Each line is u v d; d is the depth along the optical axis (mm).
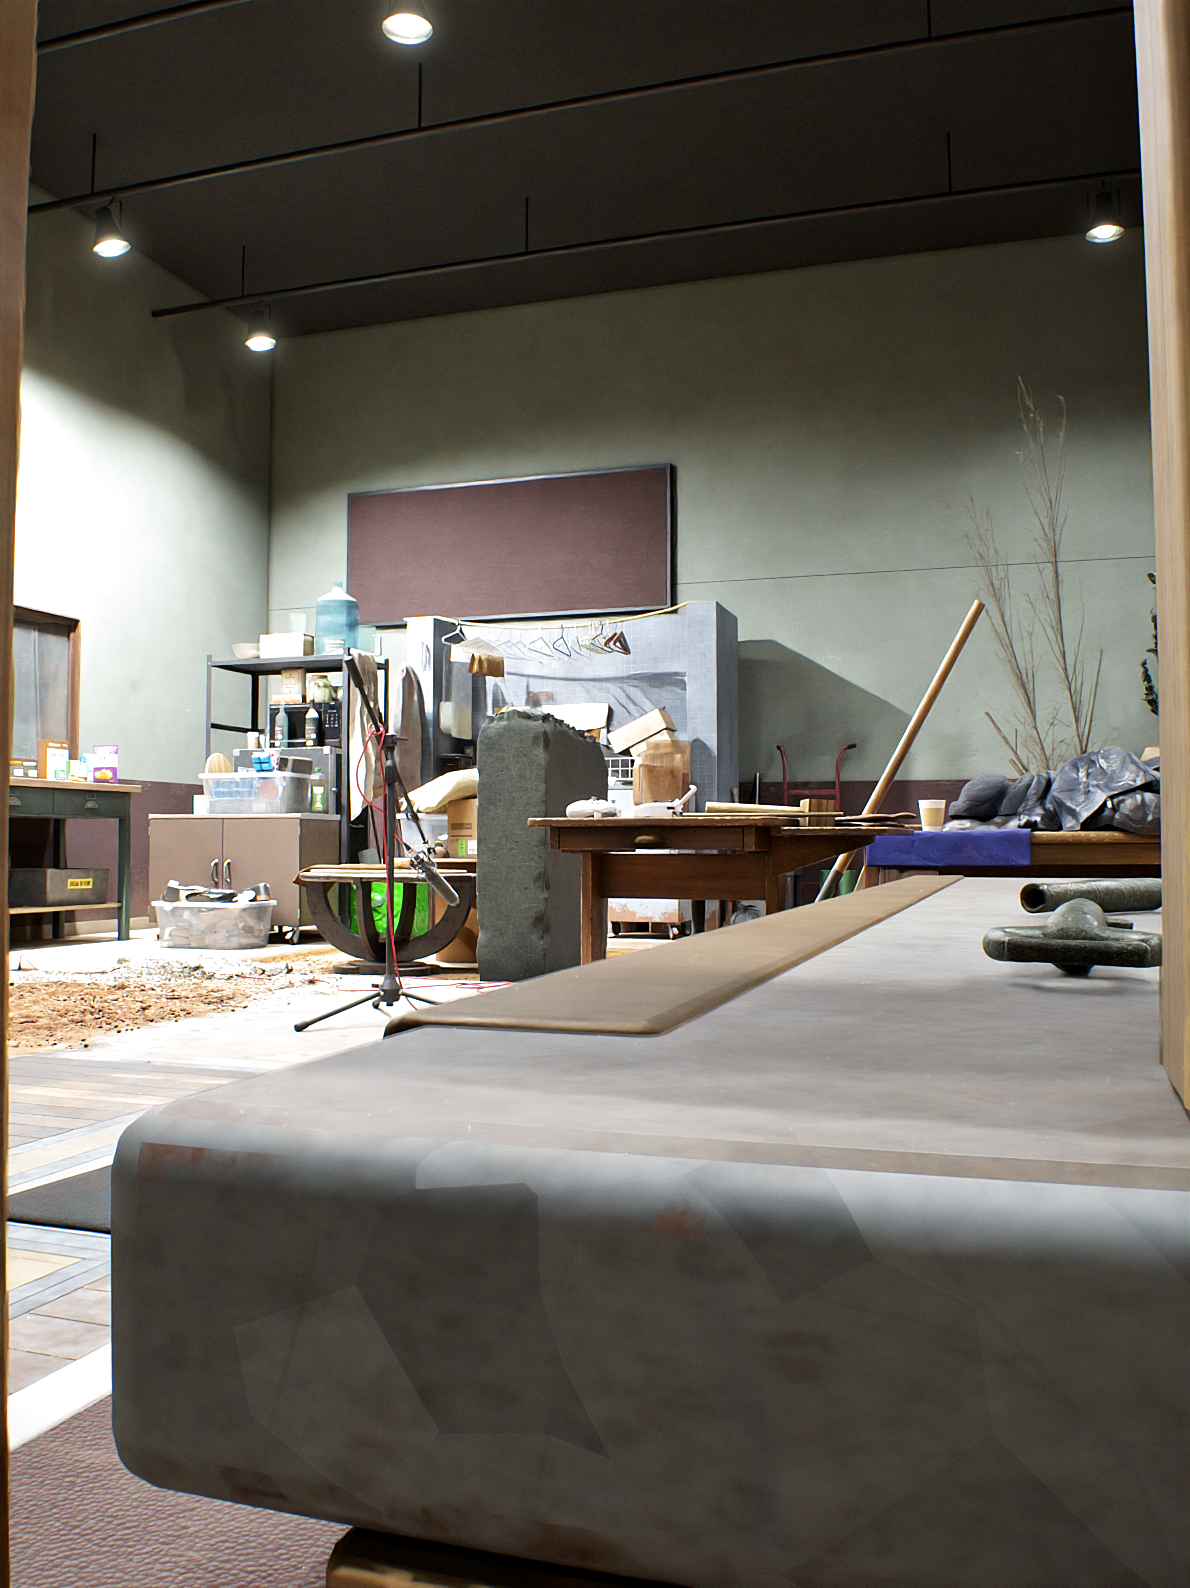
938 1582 79
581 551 9330
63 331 7973
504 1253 89
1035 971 210
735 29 6281
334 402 10063
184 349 9153
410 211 8161
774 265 8939
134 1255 98
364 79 6704
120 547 8492
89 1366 494
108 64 6524
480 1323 89
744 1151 87
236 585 9758
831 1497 81
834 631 8805
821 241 8569
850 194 7929
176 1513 386
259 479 10062
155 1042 3717
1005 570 8474
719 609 8287
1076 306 8391
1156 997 173
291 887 7336
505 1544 89
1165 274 95
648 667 8804
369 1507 92
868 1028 145
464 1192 90
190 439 9220
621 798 7887
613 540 9259
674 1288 85
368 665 8048
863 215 8199
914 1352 80
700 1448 84
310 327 10022
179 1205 97
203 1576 352
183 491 9141
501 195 7961
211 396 9463
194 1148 97
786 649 8902
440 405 9780
